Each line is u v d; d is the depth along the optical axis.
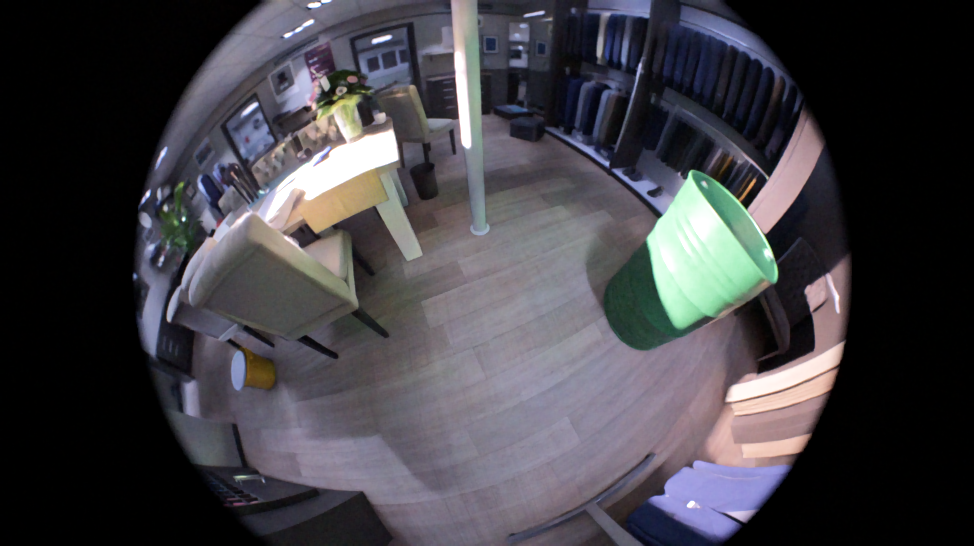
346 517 0.264
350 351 0.996
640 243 1.422
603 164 1.968
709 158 0.867
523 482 0.632
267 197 0.703
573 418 0.815
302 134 0.899
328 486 0.461
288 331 0.623
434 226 1.514
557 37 1.280
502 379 0.947
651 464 0.564
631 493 0.477
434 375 0.955
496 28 1.890
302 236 1.558
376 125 1.058
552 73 1.779
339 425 0.737
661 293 0.667
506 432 0.796
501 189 1.754
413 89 1.154
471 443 0.763
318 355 0.957
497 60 2.556
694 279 0.494
